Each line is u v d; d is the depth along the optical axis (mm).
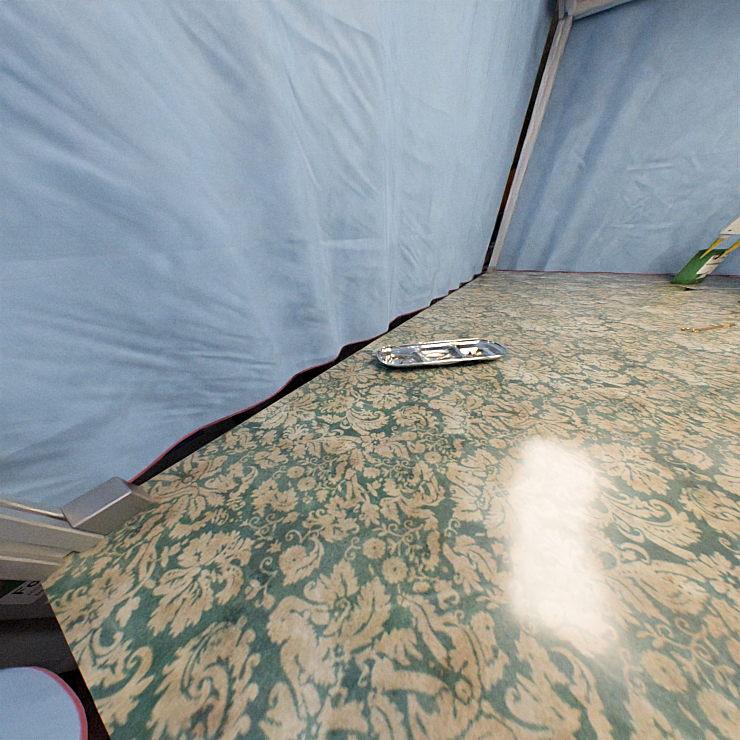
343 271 435
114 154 171
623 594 163
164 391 268
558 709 125
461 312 734
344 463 265
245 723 125
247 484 247
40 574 180
